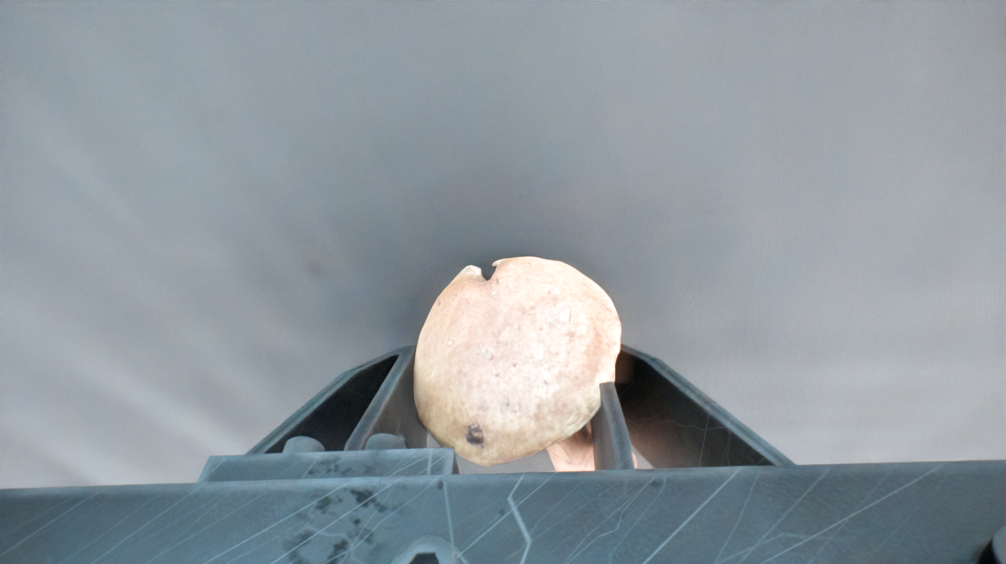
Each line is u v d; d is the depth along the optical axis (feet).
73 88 0.332
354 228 0.372
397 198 0.361
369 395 0.364
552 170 0.350
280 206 0.365
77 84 0.331
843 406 0.436
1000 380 0.421
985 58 0.315
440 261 0.382
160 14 0.312
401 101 0.332
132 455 0.476
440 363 0.331
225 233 0.375
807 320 0.399
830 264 0.378
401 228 0.371
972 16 0.305
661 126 0.336
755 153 0.343
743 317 0.399
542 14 0.308
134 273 0.391
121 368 0.431
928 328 0.401
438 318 0.346
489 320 0.330
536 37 0.314
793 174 0.348
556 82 0.325
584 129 0.338
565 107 0.332
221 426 0.458
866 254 0.374
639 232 0.369
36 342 0.421
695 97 0.327
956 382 0.423
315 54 0.320
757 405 0.437
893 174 0.347
